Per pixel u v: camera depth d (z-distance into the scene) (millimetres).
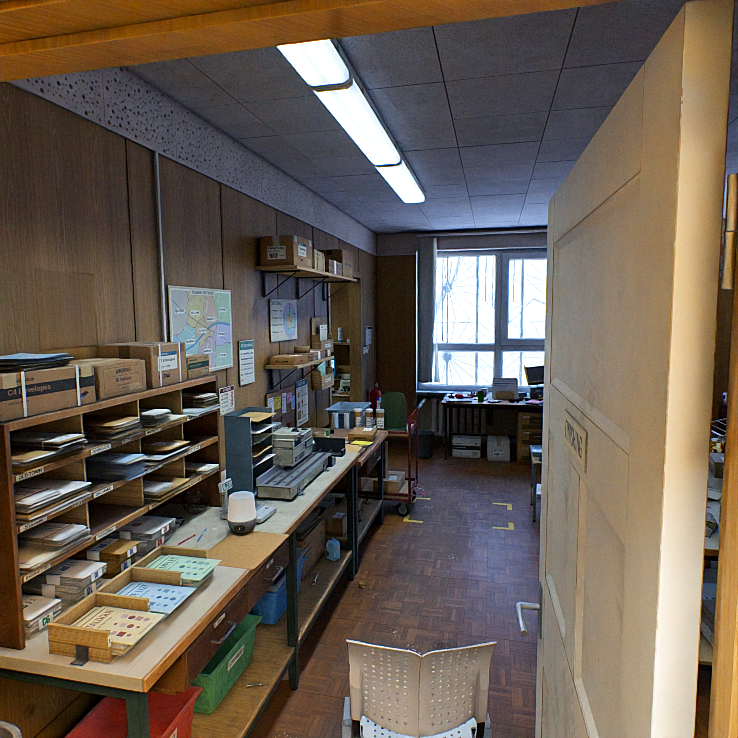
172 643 1512
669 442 508
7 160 1749
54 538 1594
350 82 2279
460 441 6601
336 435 4327
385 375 7328
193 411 2311
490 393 7004
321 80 2228
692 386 500
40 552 1583
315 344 4673
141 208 2416
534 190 4667
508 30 2007
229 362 3223
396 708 1643
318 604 2897
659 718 536
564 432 1044
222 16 484
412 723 1641
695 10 469
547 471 1298
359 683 1617
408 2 453
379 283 7222
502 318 7000
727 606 452
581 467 880
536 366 6673
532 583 3538
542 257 6815
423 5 457
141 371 2008
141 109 2386
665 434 509
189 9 482
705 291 490
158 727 2004
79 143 2051
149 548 2058
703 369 497
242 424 2649
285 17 474
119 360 2005
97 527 1820
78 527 1675
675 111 490
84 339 2090
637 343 597
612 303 750
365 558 3919
